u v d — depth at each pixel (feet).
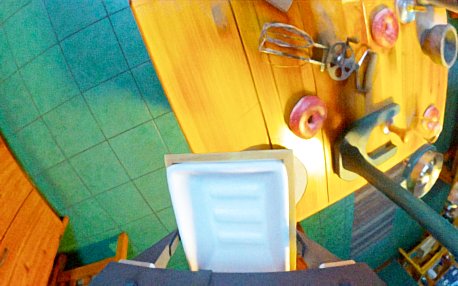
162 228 5.304
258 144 1.562
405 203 1.200
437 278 9.497
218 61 1.264
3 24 2.510
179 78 1.241
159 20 1.082
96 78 3.582
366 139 1.756
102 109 3.829
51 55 3.140
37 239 3.118
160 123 4.273
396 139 2.019
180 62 1.206
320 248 0.474
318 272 0.320
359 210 7.463
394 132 1.765
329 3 1.285
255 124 1.494
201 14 1.129
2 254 2.116
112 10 3.205
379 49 1.534
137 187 4.670
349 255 8.891
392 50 1.574
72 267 5.062
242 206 0.608
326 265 0.383
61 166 3.969
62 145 3.823
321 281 0.295
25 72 3.058
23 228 2.878
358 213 7.527
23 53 2.911
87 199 4.431
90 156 4.094
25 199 3.257
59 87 3.408
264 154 0.508
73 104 3.615
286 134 1.596
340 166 1.784
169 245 0.502
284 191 0.477
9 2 2.389
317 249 0.470
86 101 3.677
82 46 3.281
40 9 2.729
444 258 9.813
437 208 11.014
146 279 0.294
